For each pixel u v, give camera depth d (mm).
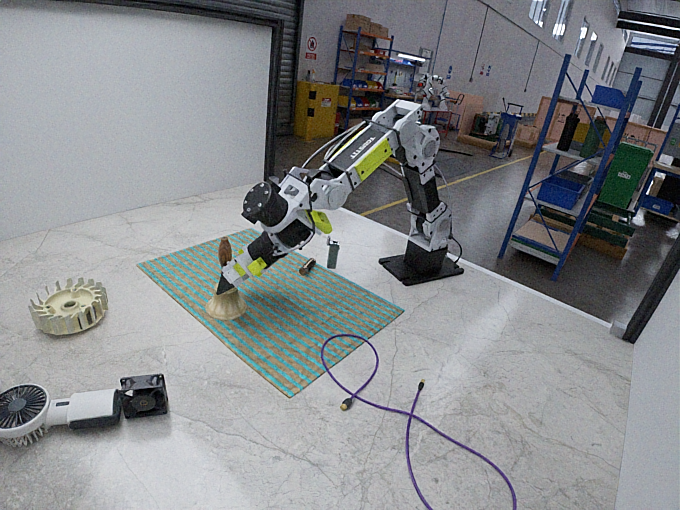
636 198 6165
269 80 1302
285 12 5416
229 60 1156
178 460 462
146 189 1116
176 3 929
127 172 1048
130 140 1018
